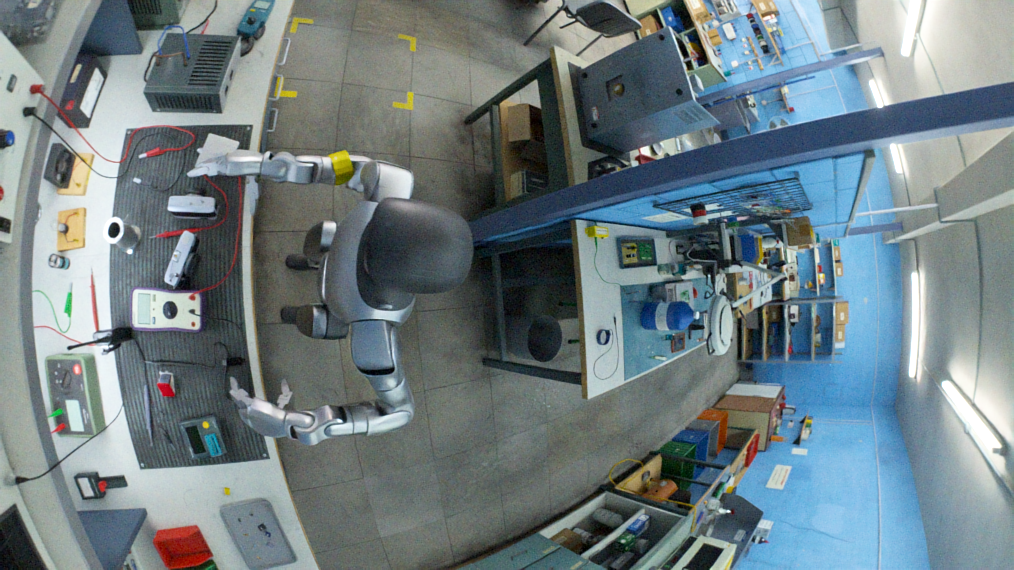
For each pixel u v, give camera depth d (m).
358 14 1.559
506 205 1.698
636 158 1.601
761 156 0.697
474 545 1.813
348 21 1.525
